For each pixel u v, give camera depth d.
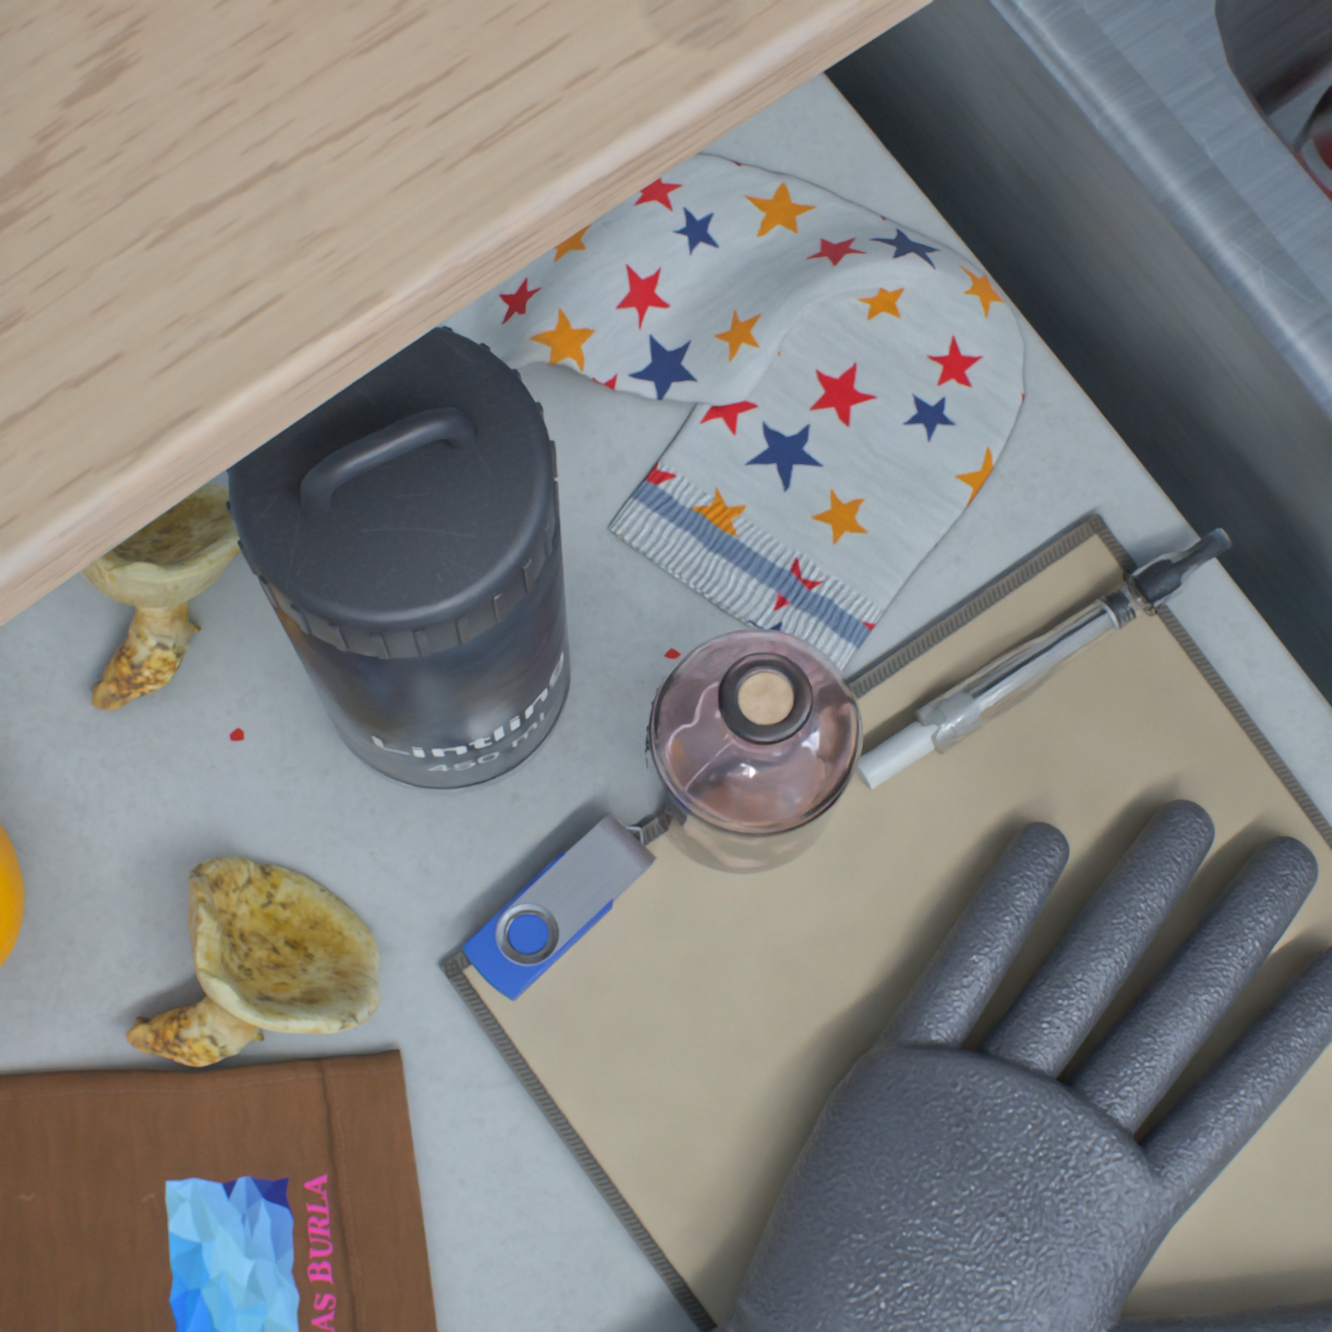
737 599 0.732
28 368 0.329
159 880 0.713
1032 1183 0.666
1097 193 0.708
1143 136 0.677
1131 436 0.803
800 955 0.710
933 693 0.726
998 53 0.706
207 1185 0.692
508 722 0.652
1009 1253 0.659
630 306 0.742
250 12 0.340
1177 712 0.727
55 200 0.333
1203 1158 0.676
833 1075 0.704
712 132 0.350
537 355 0.726
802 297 0.730
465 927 0.713
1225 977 0.687
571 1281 0.694
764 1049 0.705
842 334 0.749
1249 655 0.735
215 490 0.729
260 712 0.724
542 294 0.737
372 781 0.721
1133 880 0.695
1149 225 0.692
